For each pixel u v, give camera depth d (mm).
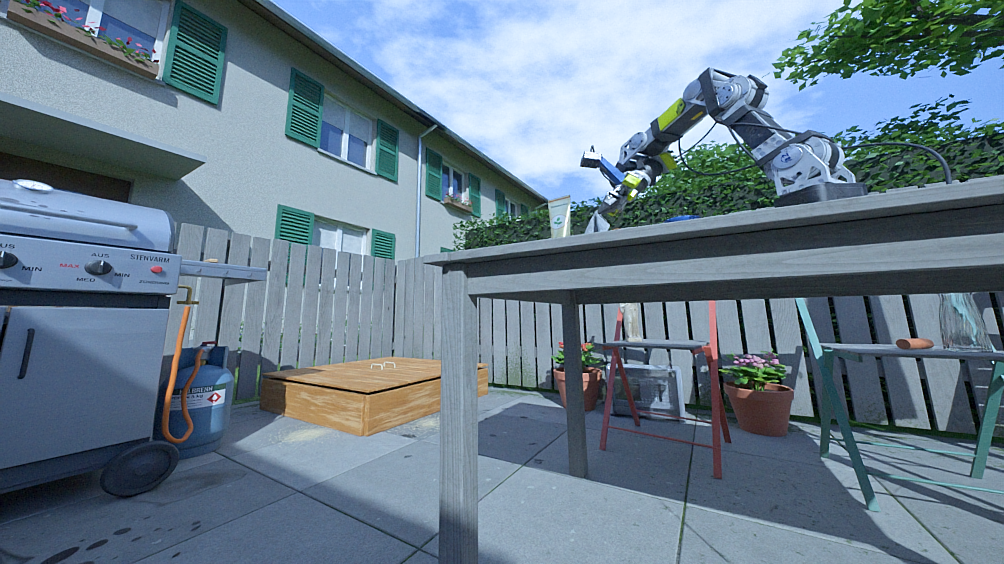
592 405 1860
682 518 863
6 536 818
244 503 954
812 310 1598
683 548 747
